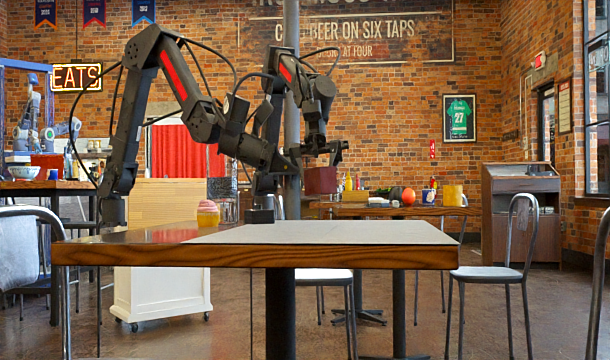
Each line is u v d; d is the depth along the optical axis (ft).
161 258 3.266
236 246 3.199
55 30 38.525
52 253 3.371
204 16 37.708
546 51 28.225
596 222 22.868
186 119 4.411
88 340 12.931
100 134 38.175
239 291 19.057
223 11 37.609
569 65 25.432
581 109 24.913
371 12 36.817
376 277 21.811
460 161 36.243
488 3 36.231
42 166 16.165
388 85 36.673
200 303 14.540
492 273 10.415
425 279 21.212
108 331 13.750
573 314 15.105
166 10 37.921
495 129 36.093
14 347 12.404
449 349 11.922
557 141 26.884
